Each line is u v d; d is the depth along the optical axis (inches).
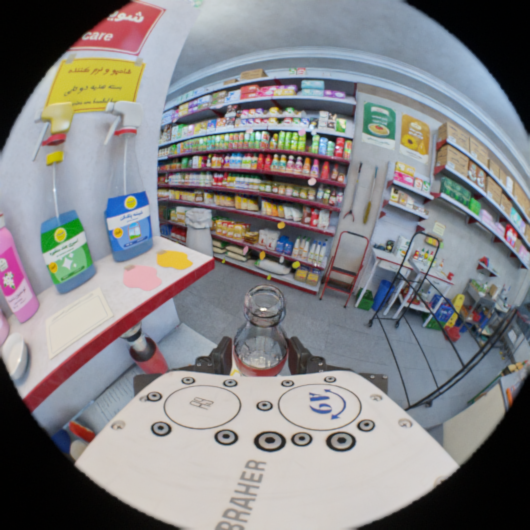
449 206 50.13
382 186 66.07
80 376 5.17
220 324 61.72
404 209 62.24
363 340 59.17
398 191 56.45
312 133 56.48
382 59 25.15
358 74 42.61
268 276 92.35
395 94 40.31
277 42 34.42
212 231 103.44
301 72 44.93
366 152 62.99
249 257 101.99
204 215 83.41
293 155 69.72
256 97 58.12
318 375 2.42
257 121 63.79
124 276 7.77
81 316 4.14
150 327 15.04
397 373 41.36
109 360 9.22
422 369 39.23
